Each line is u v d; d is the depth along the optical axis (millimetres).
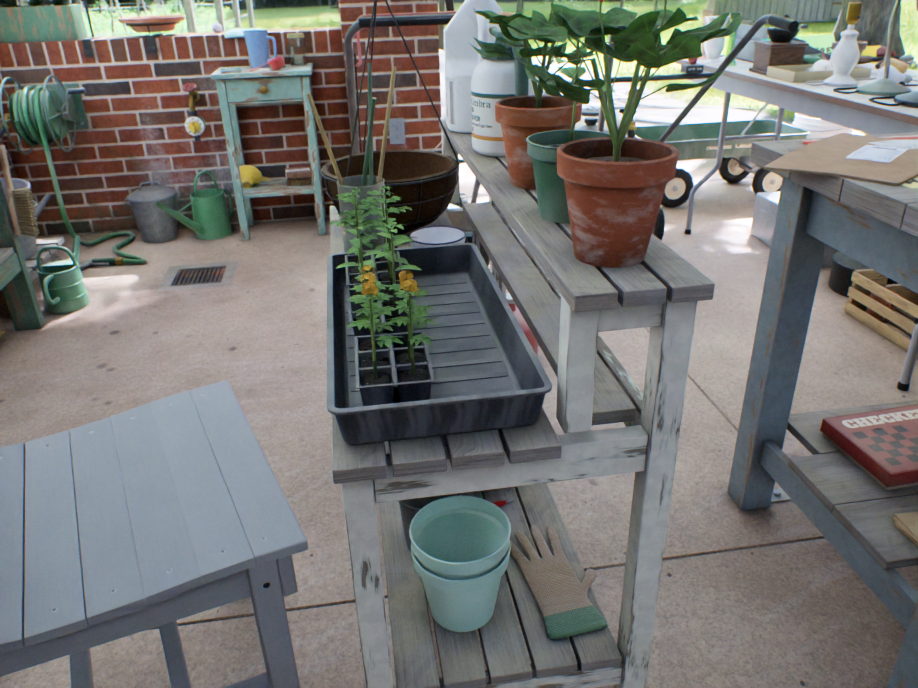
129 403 2145
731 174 4084
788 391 1519
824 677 1262
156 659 1334
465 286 1295
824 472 1432
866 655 1300
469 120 1550
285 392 2178
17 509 1028
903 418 1519
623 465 927
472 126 1380
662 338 845
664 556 1532
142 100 3357
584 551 1552
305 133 3536
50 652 872
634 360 2296
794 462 1464
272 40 3210
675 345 851
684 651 1319
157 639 1374
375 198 1137
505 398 866
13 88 3256
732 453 1847
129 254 3252
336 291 1220
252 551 924
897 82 2384
